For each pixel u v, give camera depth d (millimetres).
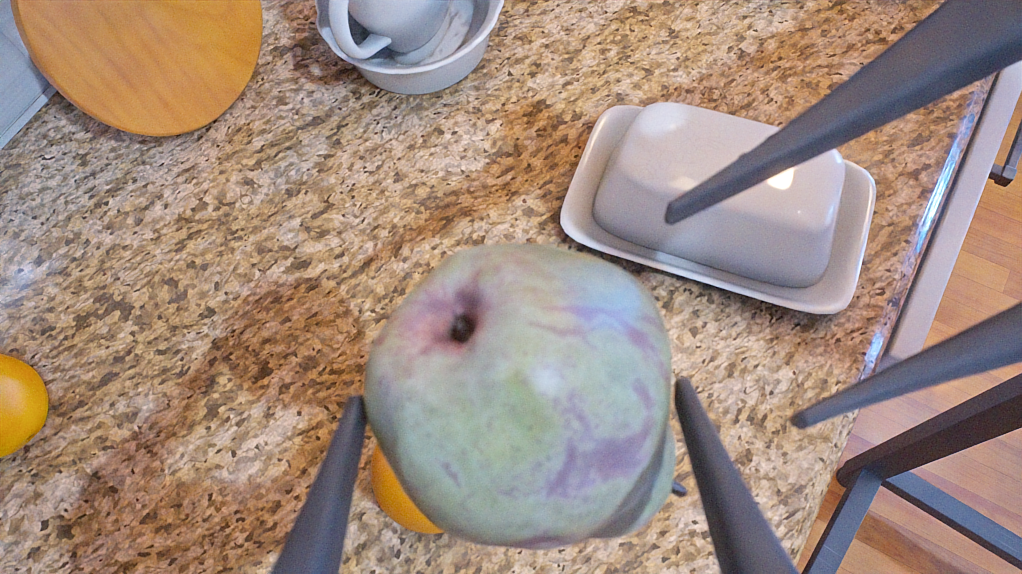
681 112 446
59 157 551
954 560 1225
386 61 556
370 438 448
